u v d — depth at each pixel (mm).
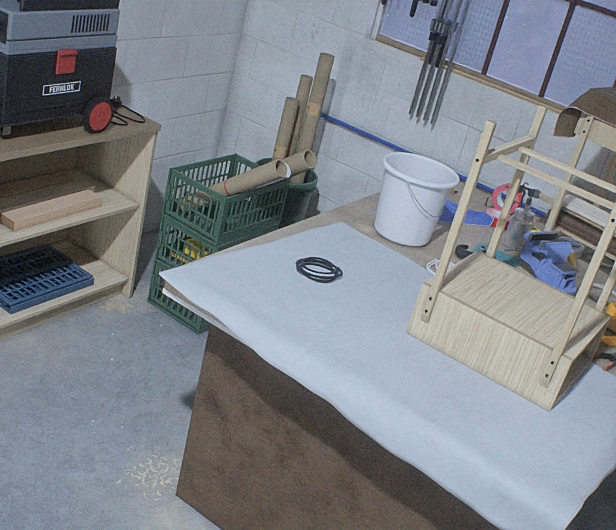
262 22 4609
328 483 2586
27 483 2887
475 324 2454
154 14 4076
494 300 2535
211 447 2844
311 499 2644
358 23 4281
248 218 3898
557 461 2185
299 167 3801
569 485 2100
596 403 2491
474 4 4014
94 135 3422
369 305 2698
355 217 3318
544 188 3955
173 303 4044
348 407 2252
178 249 3931
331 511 2609
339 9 4321
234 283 2612
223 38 4596
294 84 4595
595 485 2173
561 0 3780
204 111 4746
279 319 2487
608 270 3479
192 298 2492
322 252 2959
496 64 4031
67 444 3112
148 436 3267
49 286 3753
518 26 3922
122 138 3859
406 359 2461
